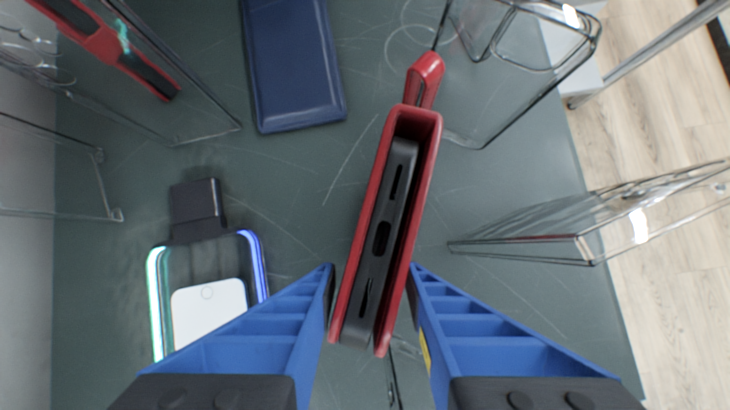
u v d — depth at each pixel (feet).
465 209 0.879
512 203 0.877
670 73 4.911
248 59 0.954
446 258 0.859
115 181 0.932
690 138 4.726
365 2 1.003
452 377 0.191
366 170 0.909
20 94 0.956
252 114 0.952
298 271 0.868
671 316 4.318
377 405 0.803
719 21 4.830
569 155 0.895
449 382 0.192
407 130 0.392
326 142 0.928
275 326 0.265
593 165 4.711
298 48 0.920
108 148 0.950
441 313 0.294
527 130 0.912
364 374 0.817
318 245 0.878
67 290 0.882
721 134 4.718
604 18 5.111
